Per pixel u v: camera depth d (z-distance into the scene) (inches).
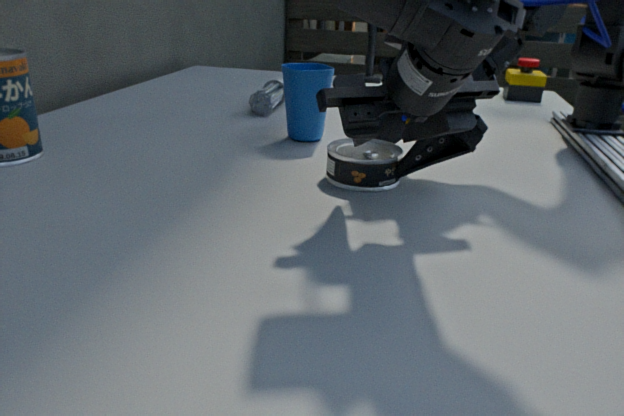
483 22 13.13
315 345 12.15
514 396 10.85
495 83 18.11
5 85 21.45
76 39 35.50
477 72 21.59
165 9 46.99
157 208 19.06
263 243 16.81
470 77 18.30
